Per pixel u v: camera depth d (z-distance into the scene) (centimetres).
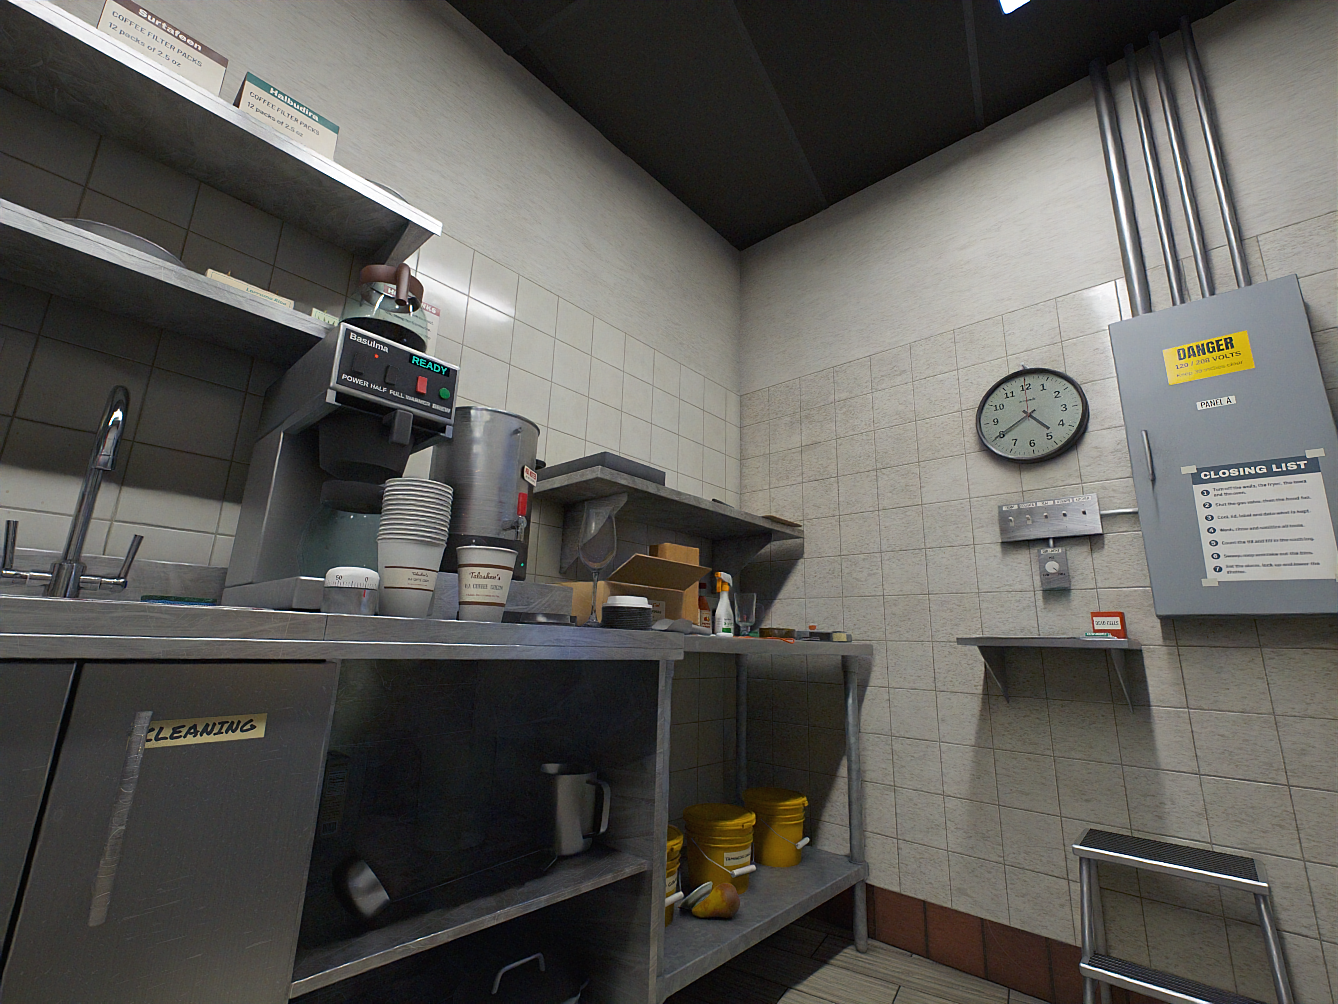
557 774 116.9
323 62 146.5
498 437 127.8
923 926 177.0
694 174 238.5
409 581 81.1
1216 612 139.1
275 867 62.3
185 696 58.8
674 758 203.6
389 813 128.1
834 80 197.5
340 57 149.9
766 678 229.0
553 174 199.5
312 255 138.2
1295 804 132.9
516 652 84.3
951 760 180.7
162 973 54.9
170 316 110.9
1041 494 178.5
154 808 56.0
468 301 167.8
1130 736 154.0
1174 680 150.4
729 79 198.2
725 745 224.8
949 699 184.4
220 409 120.7
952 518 194.4
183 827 57.4
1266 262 154.4
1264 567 135.2
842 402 230.5
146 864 55.1
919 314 216.2
